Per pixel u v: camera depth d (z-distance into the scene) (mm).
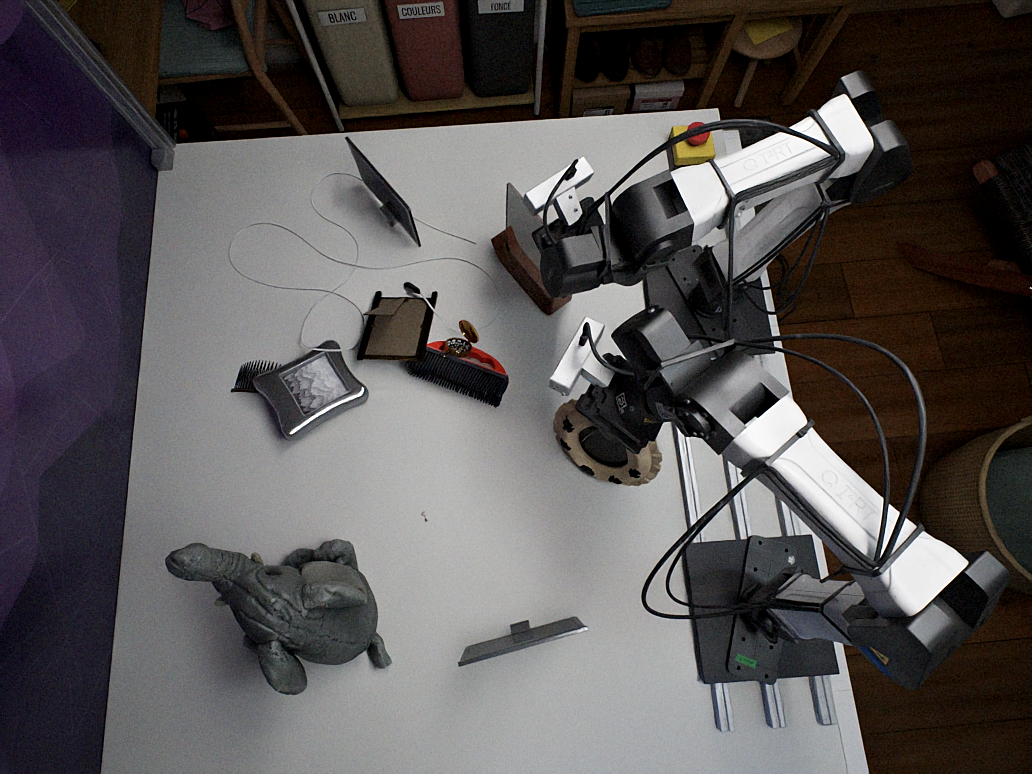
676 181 598
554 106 2194
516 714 857
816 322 1962
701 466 948
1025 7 2238
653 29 2016
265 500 940
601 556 913
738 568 881
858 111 593
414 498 939
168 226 1070
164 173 1099
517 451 957
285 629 703
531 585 903
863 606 527
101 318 913
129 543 925
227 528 929
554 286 666
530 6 1757
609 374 664
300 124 1967
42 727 747
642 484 941
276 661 696
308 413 928
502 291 1030
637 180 1085
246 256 1053
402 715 858
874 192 640
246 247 1057
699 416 516
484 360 985
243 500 941
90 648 840
